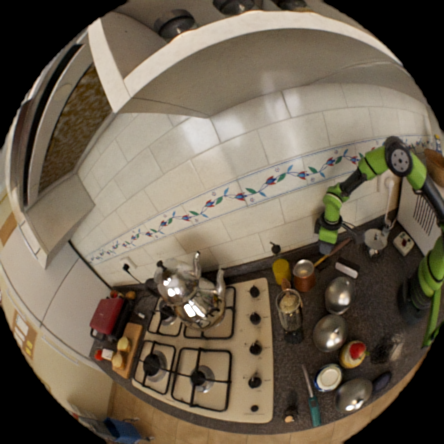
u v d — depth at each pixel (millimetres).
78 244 722
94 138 323
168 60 50
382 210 404
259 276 593
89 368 744
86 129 243
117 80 53
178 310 413
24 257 285
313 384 211
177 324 552
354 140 299
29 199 167
